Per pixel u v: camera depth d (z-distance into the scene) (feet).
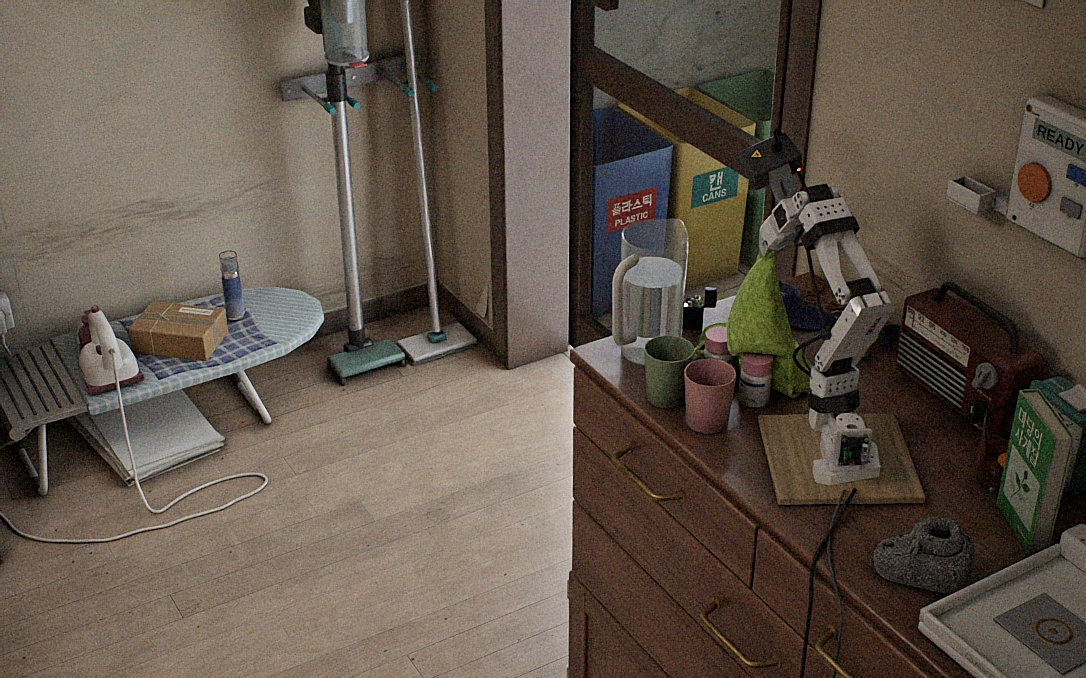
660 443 6.453
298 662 8.666
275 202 10.975
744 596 6.190
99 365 9.729
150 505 9.926
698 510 6.322
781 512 5.960
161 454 10.222
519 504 9.918
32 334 10.449
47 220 10.110
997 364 6.182
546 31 10.043
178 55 10.047
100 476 10.202
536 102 10.276
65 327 10.557
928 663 5.254
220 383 11.179
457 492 10.031
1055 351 6.369
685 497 6.378
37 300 10.347
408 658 8.691
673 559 6.643
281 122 10.691
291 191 11.002
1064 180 5.900
